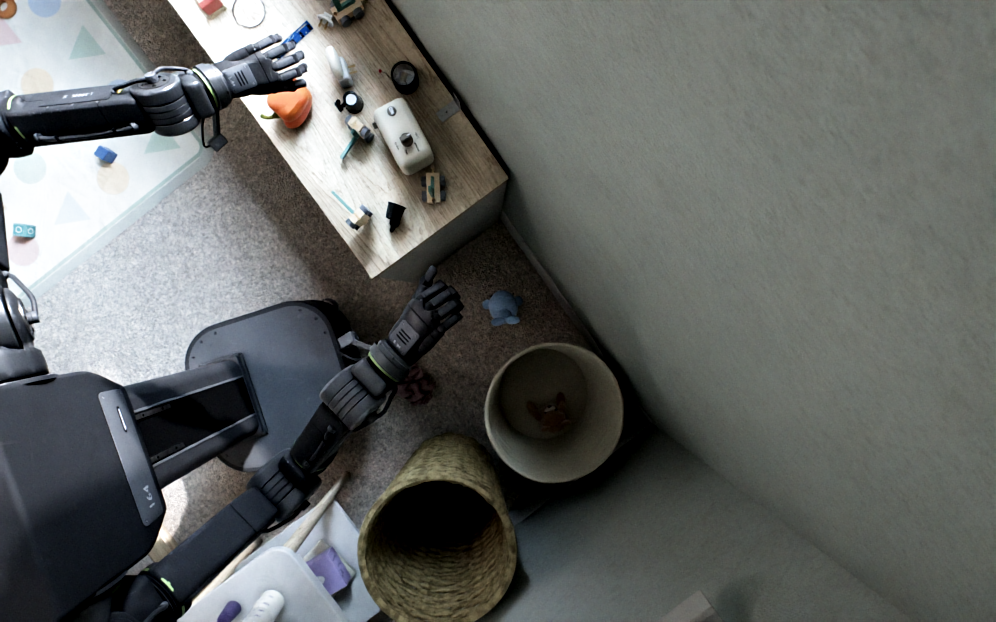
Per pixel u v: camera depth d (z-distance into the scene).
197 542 0.722
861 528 0.607
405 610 1.240
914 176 0.248
